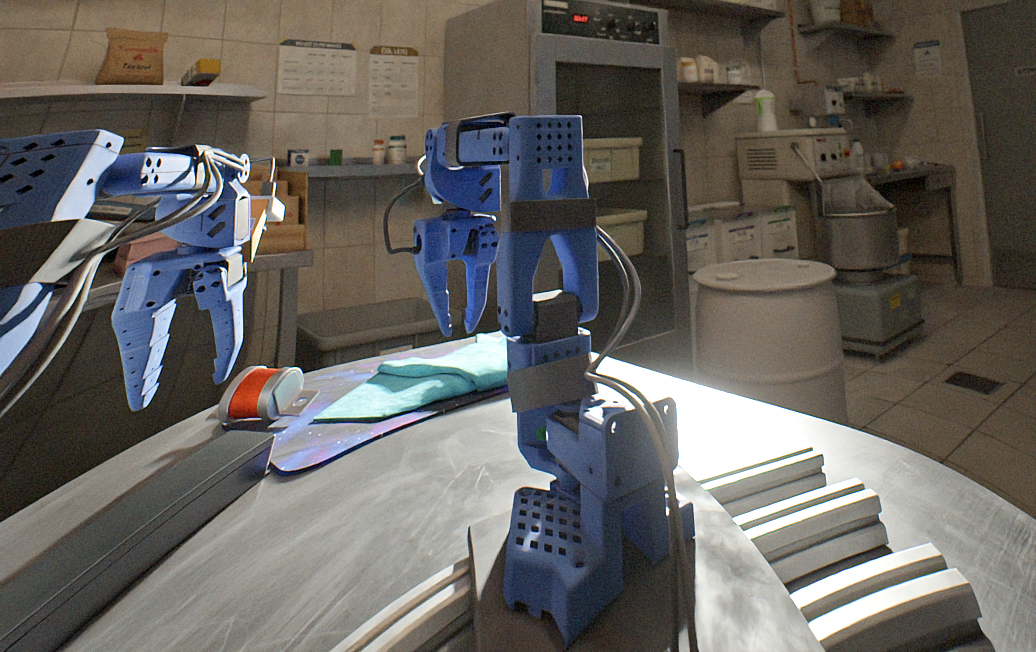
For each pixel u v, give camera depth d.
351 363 0.751
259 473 0.518
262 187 0.591
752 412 0.576
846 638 0.322
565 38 2.377
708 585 0.327
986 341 3.319
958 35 4.891
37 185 0.352
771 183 3.746
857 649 0.323
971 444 2.309
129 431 1.951
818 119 4.758
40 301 0.342
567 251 0.436
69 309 0.339
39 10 1.954
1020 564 0.408
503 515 0.384
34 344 0.327
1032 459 2.279
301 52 2.429
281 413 0.599
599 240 0.461
